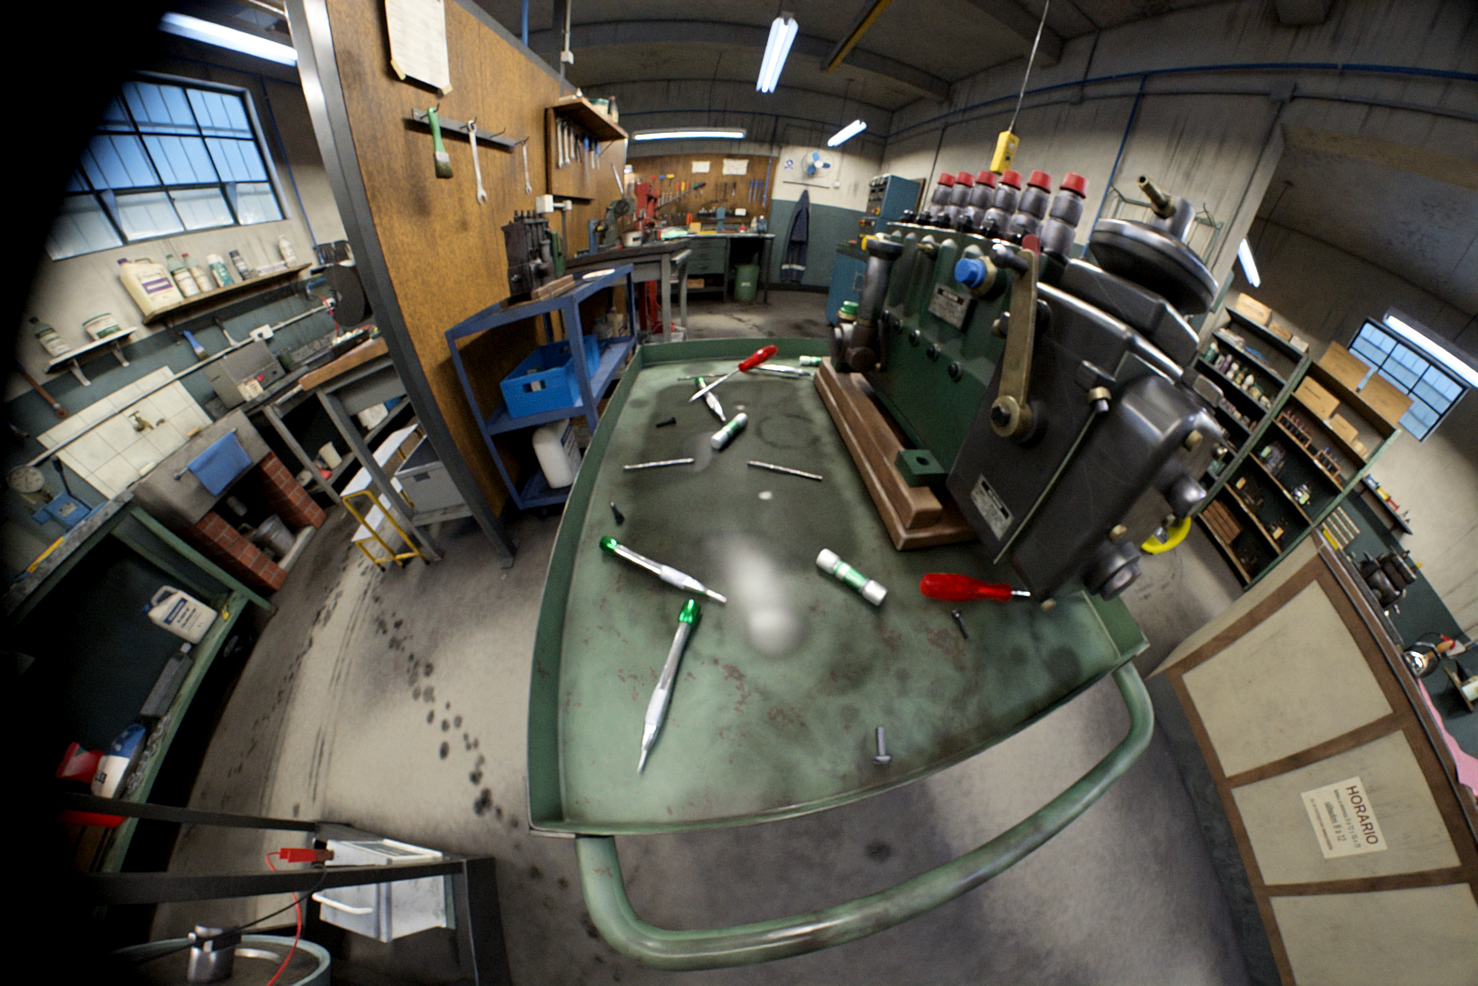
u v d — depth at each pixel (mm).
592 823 109
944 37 778
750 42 896
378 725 347
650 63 1013
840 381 374
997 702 204
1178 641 1247
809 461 333
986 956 412
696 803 136
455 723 510
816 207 3406
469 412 636
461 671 615
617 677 170
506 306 545
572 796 115
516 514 1059
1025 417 153
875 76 1376
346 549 582
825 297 4319
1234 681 645
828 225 3667
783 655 205
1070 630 253
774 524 273
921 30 750
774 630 215
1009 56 791
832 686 197
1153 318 96
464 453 635
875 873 592
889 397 335
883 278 248
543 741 117
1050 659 231
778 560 251
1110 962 320
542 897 327
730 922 446
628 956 58
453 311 449
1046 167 1211
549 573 169
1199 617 1404
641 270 1190
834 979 370
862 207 3523
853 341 298
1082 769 813
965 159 1793
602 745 141
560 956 237
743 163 2617
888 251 225
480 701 592
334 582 472
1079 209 125
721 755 157
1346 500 872
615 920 68
